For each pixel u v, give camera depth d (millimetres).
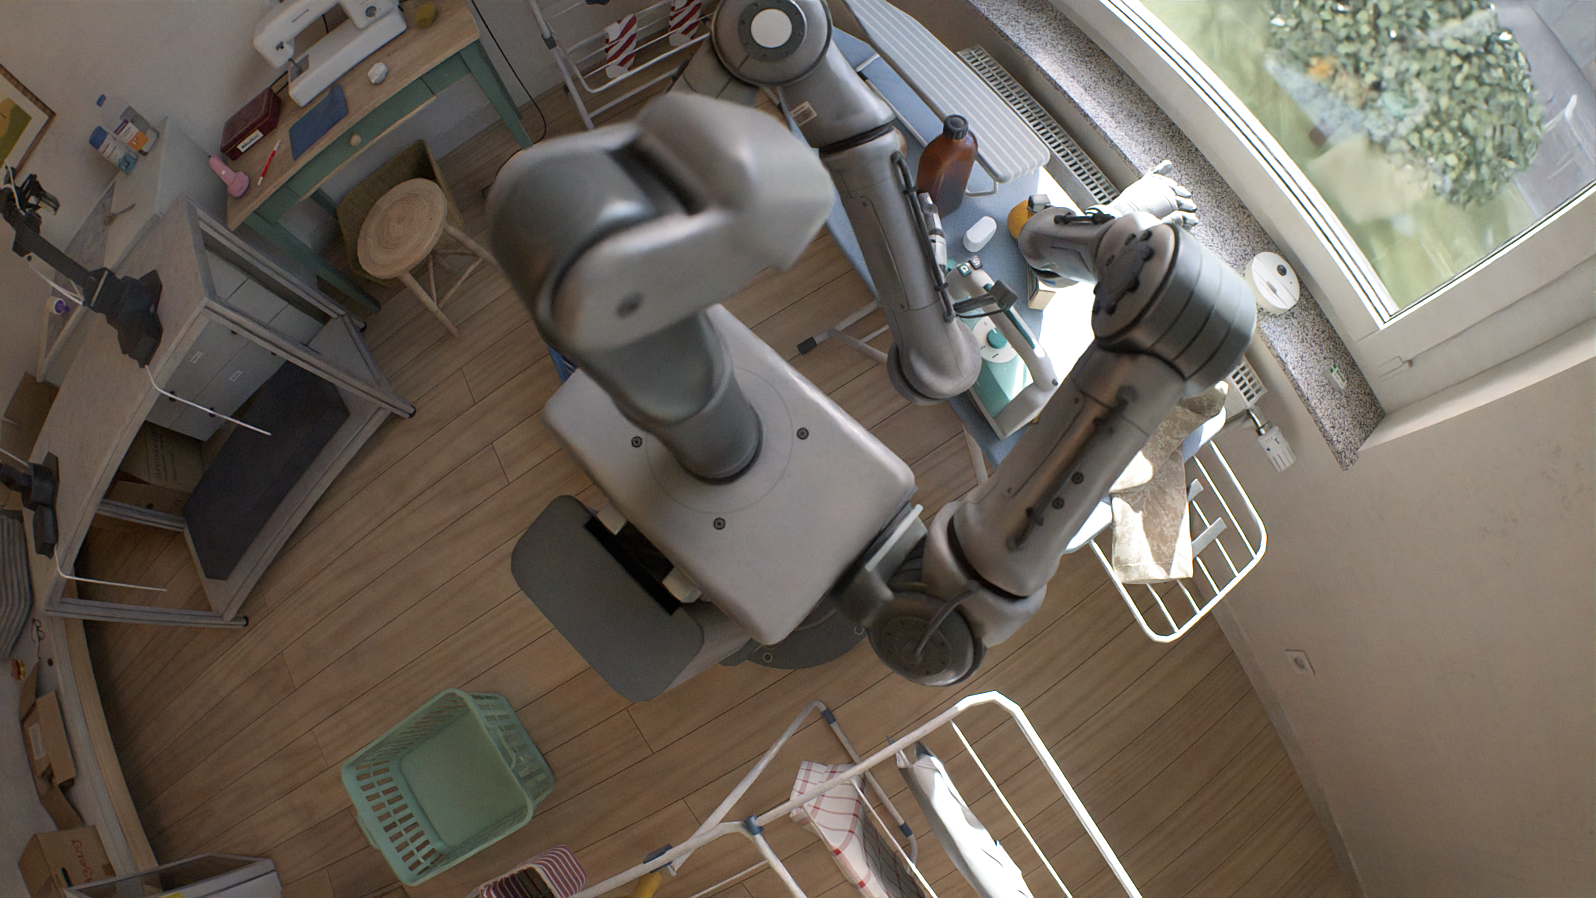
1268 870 1440
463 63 1359
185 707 1538
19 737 997
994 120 889
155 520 1418
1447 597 785
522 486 1755
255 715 1555
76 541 814
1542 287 503
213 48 1041
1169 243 337
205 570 1432
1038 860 1496
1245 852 1463
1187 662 1620
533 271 174
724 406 337
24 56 460
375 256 1437
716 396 313
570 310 176
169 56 931
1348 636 1110
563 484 1756
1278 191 910
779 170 206
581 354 217
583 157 183
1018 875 838
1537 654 584
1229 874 1448
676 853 727
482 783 1541
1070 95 1073
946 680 471
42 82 576
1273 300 934
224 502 1487
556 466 1768
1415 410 816
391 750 1455
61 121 721
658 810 1542
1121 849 1493
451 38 1270
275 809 1473
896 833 1527
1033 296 890
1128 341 358
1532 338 552
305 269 1768
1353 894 1360
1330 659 1202
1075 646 1641
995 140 880
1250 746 1549
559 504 507
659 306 206
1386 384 894
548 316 186
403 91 1303
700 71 451
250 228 1460
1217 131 961
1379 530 917
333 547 1706
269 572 1681
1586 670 471
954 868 1498
